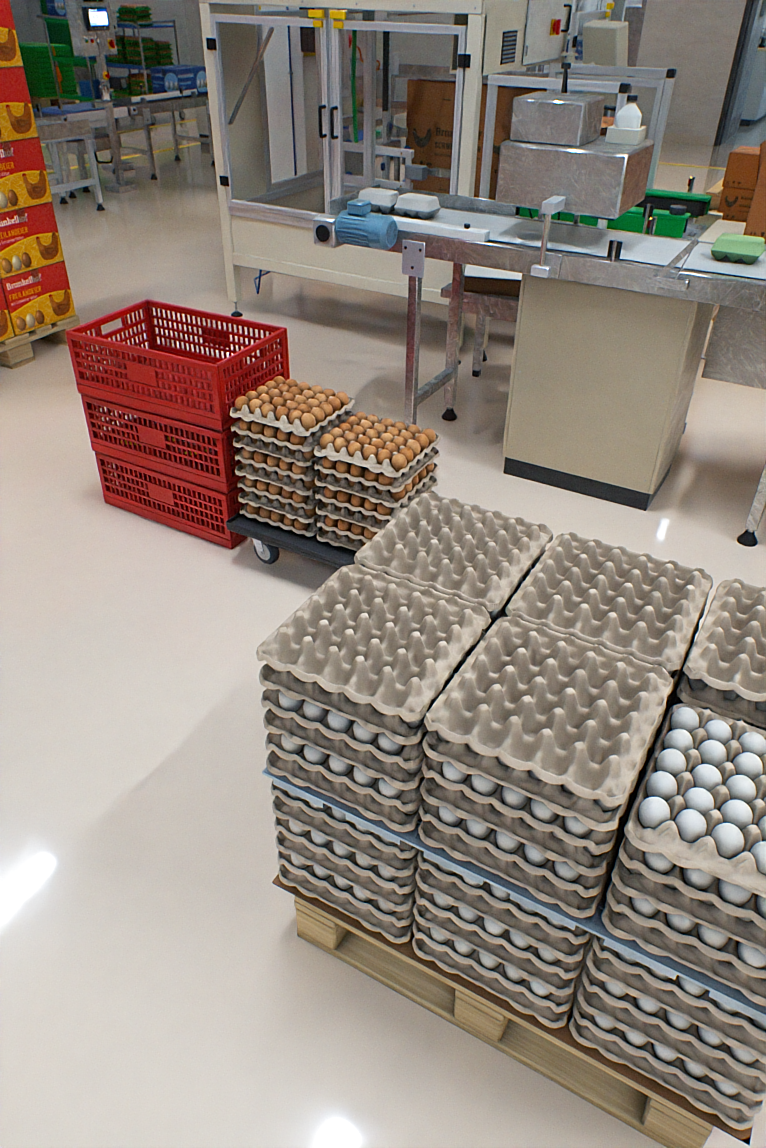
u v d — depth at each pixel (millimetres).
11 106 3757
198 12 8984
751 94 11367
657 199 4068
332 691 1252
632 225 3778
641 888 1148
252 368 2674
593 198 2711
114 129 7307
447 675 1274
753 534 2935
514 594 1546
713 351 3096
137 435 2826
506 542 1569
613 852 1207
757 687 1286
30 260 4062
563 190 2744
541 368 3038
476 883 1336
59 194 7071
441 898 1412
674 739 1209
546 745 1148
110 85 7968
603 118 6914
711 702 1305
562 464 3192
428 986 1615
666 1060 1323
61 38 13985
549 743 1148
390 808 1363
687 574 1520
